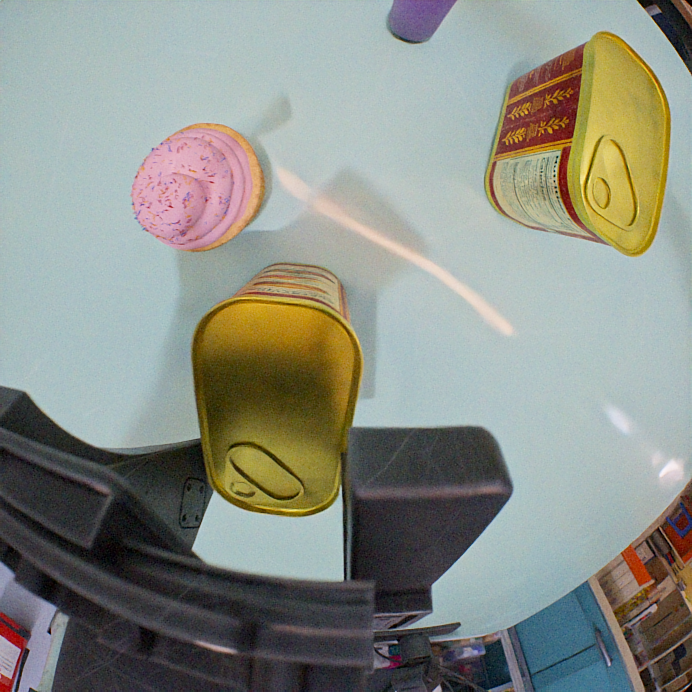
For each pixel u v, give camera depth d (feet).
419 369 0.647
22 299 0.541
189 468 0.367
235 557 0.956
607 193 0.259
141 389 0.653
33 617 1.489
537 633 3.359
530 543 1.027
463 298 0.586
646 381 0.703
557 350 0.640
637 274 0.560
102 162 0.442
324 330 0.325
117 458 0.238
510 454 0.768
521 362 0.649
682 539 6.058
